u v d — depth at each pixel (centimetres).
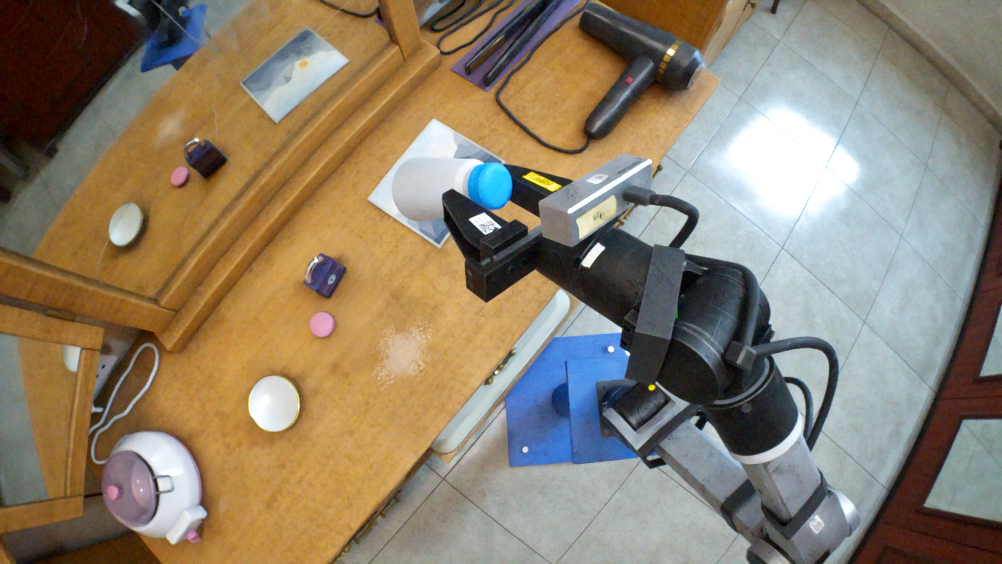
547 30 83.3
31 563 66.3
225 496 65.0
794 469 29.3
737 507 42.8
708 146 161.1
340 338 70.9
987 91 158.0
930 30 162.3
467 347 70.4
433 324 71.2
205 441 67.0
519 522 133.5
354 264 73.5
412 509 134.6
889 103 167.2
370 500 65.2
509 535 132.5
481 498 135.3
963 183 158.5
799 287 148.8
